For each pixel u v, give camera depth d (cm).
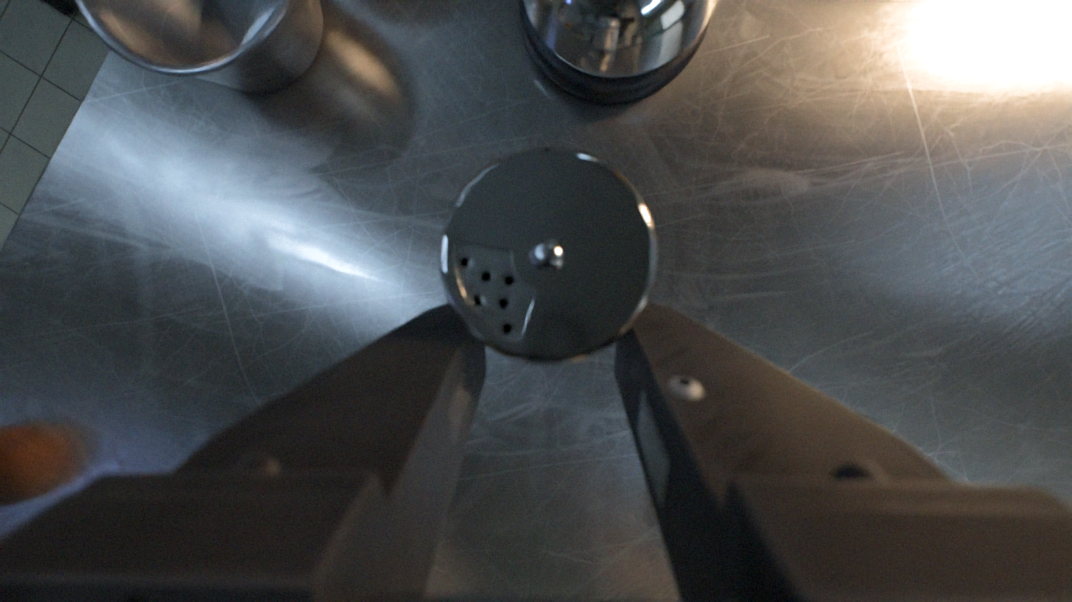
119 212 18.1
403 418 6.3
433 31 17.3
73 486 18.5
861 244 16.8
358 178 17.6
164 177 18.0
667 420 6.5
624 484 17.4
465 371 9.0
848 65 16.6
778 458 5.3
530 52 16.6
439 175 17.4
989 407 16.7
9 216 113.3
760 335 17.0
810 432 5.8
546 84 17.2
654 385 7.3
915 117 16.5
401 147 17.5
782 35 16.7
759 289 17.0
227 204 17.9
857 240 16.8
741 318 17.0
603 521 17.5
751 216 16.9
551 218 8.1
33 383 18.5
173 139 17.9
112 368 18.3
